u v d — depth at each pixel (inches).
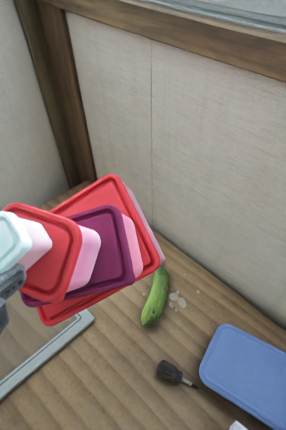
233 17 17.17
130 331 28.22
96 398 24.63
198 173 25.83
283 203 21.08
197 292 30.75
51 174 41.97
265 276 26.74
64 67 31.71
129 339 27.74
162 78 23.11
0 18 28.42
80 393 24.90
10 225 11.39
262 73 16.65
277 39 15.27
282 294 26.38
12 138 35.26
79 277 13.99
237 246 27.31
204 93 20.99
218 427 23.16
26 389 25.20
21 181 39.23
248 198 23.19
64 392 24.98
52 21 28.88
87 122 35.44
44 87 34.15
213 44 17.85
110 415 23.82
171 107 24.03
